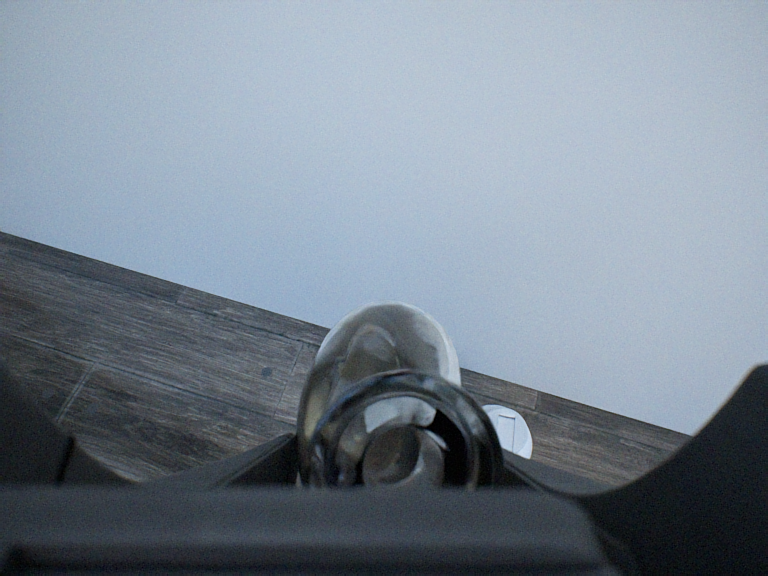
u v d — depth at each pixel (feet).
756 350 1.178
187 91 1.015
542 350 1.474
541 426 1.654
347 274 1.437
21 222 1.804
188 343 1.742
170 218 1.465
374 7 0.754
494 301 1.330
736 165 0.797
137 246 1.689
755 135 0.747
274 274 1.568
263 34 0.850
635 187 0.890
